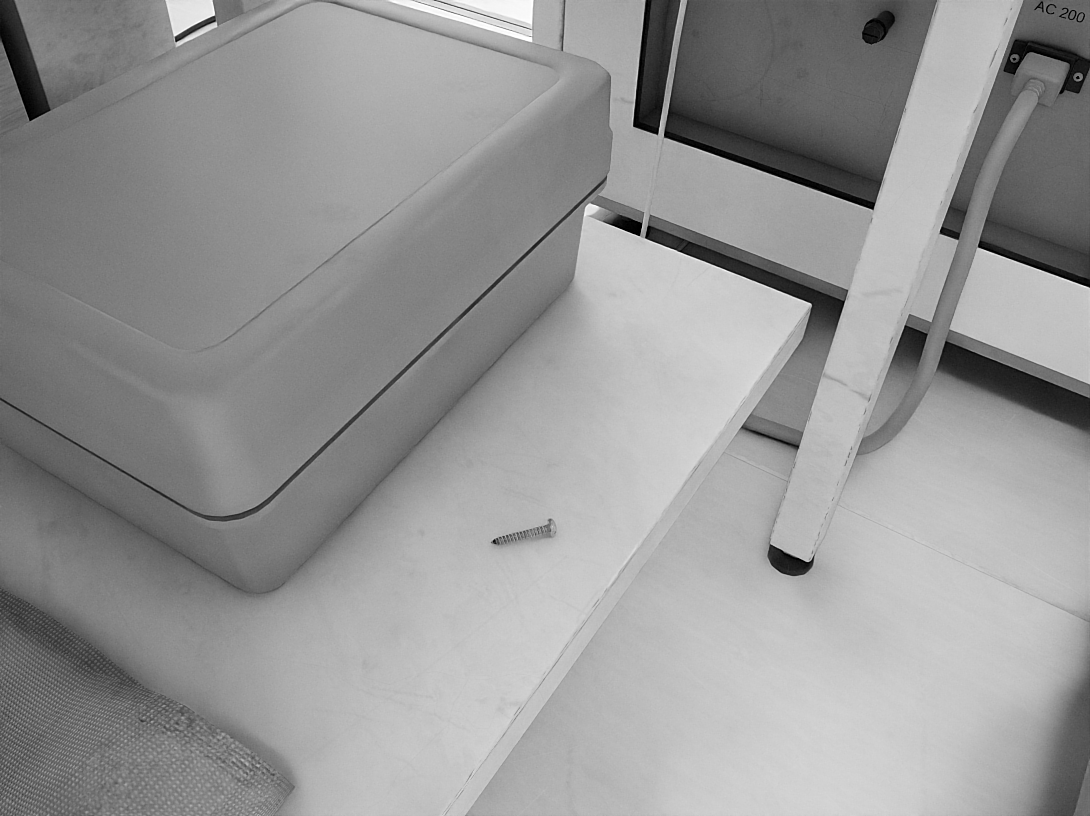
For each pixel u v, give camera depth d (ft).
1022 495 2.348
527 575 1.269
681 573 2.156
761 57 2.388
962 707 1.942
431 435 1.439
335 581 1.251
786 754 1.862
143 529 1.269
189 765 0.976
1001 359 2.373
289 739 1.097
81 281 1.054
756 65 2.408
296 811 1.039
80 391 1.020
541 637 1.204
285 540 1.182
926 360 2.122
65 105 1.315
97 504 1.325
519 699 1.143
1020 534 2.262
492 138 1.282
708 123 2.582
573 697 1.934
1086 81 2.011
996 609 2.112
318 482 1.193
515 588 1.254
